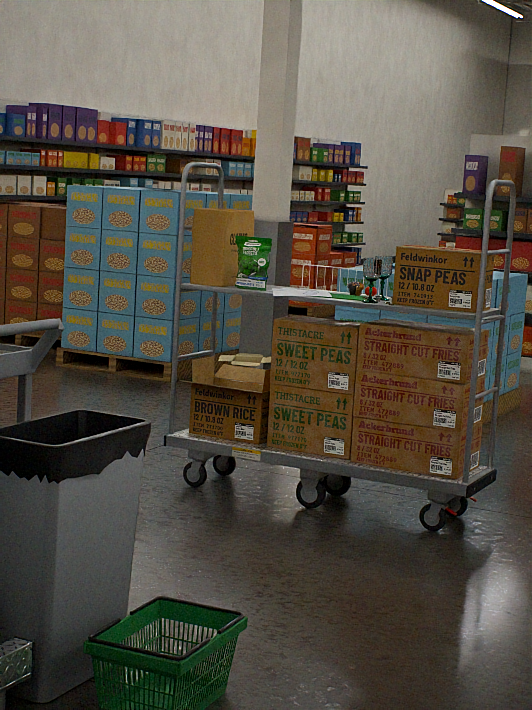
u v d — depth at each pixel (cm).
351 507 604.9
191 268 614.5
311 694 383.9
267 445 609.1
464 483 558.9
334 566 511.6
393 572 508.4
